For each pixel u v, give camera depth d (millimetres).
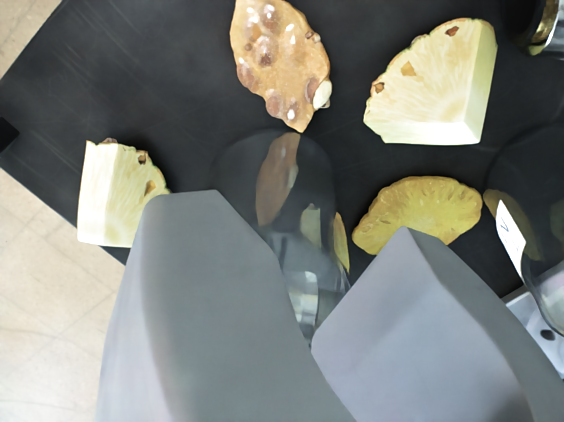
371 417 130
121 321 99
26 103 281
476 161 301
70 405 1689
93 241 264
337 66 268
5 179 1135
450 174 307
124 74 272
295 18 247
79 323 1425
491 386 97
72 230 1222
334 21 254
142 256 88
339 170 306
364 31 257
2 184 1143
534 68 265
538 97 275
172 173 309
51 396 1661
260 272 89
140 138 295
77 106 283
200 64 268
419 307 117
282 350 74
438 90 229
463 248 341
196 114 286
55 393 1649
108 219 262
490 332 101
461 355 106
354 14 252
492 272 354
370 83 274
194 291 79
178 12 252
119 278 1314
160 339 70
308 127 290
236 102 281
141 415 73
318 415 67
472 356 103
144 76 272
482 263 349
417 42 246
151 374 69
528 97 275
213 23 255
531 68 265
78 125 290
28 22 919
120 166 267
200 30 257
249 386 67
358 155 300
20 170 308
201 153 301
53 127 291
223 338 73
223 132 292
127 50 264
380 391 128
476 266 351
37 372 1580
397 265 132
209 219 99
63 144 297
